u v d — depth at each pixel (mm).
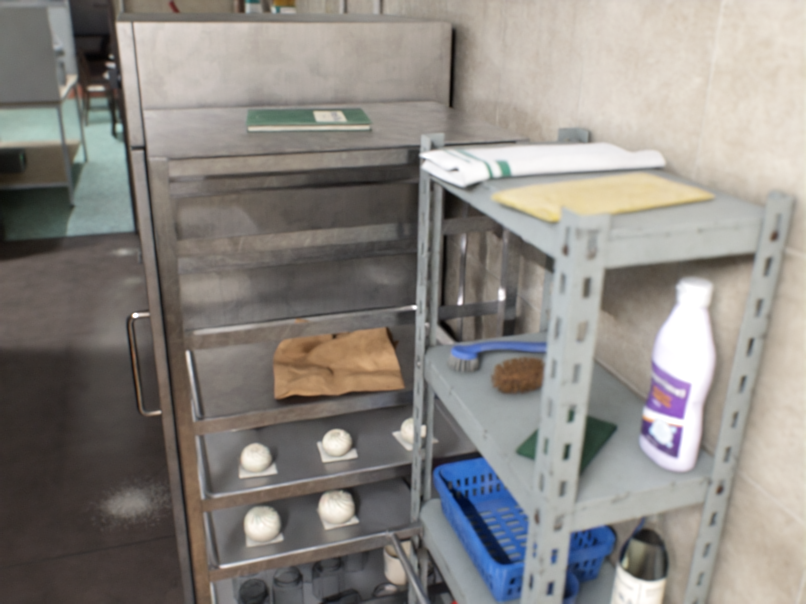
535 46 1345
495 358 1252
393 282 1798
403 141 1198
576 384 825
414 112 1479
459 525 1244
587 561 1256
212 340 1225
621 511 928
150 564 2425
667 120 1027
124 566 2414
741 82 892
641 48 1063
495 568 1132
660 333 949
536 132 1375
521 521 1357
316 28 1530
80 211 6155
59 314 4240
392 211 1730
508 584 1156
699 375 906
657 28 1026
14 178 6210
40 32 5722
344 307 1781
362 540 1476
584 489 927
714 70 932
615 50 1122
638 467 971
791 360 865
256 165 1119
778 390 888
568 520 899
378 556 1924
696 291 890
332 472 1450
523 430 1049
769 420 906
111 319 4189
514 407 1106
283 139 1198
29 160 6846
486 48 1534
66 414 3259
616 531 1258
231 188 1532
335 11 2641
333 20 1590
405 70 1620
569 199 856
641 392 1153
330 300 1763
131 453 2997
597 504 910
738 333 941
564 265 784
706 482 959
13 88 5804
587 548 1173
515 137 1247
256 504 1607
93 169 7549
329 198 1671
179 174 1089
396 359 1507
